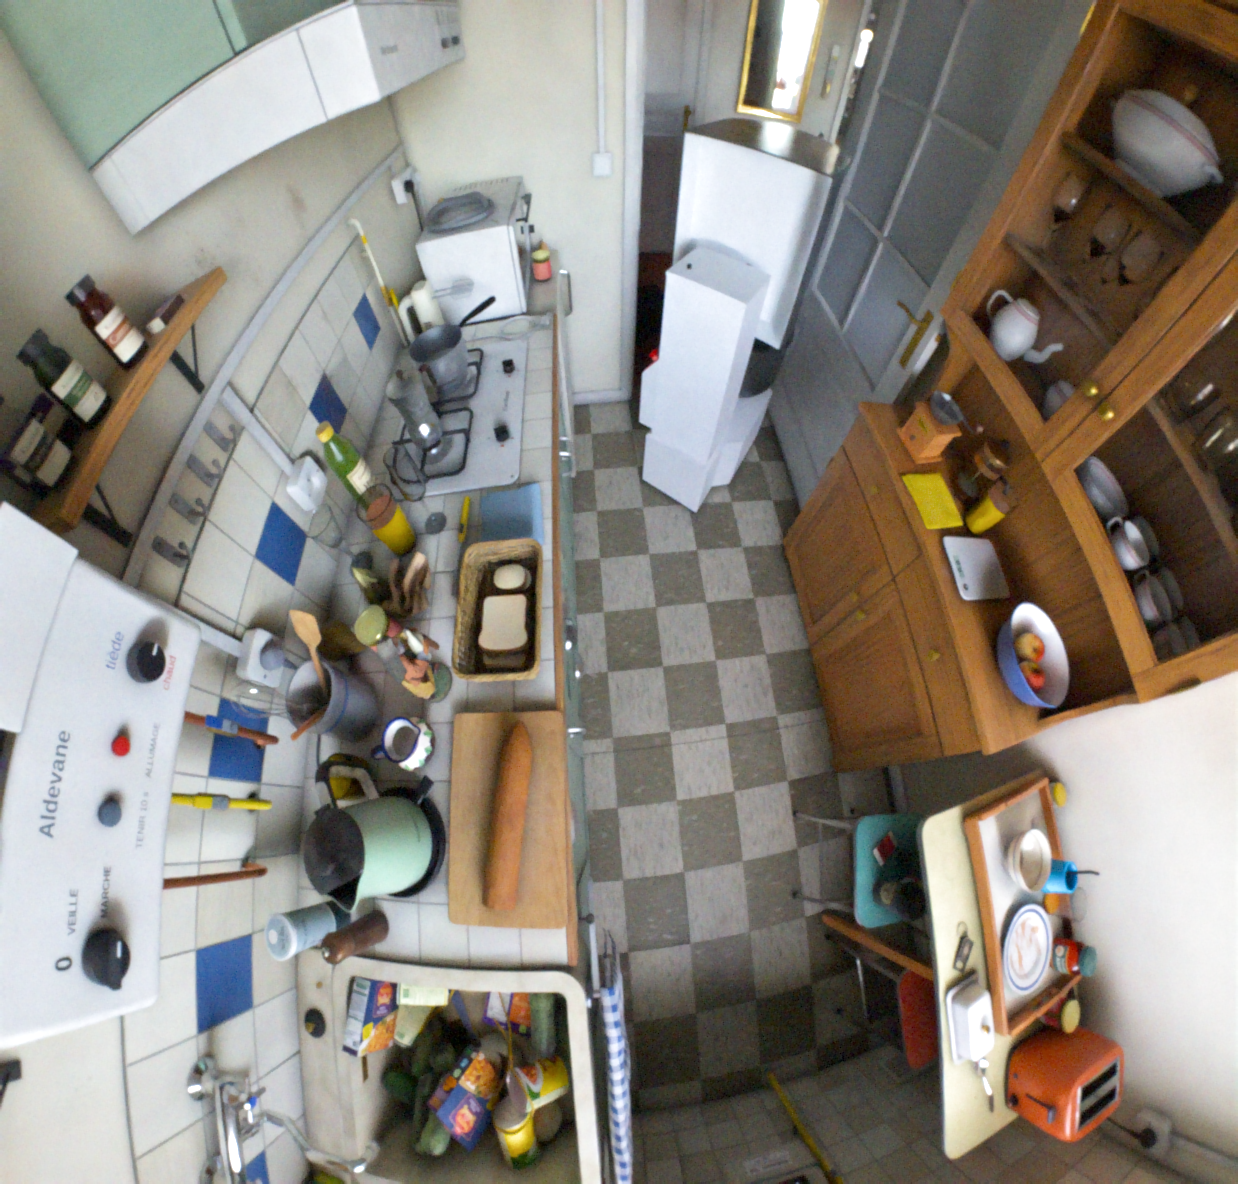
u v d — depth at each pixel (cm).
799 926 124.3
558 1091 52.6
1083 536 48.3
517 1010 62.3
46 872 11.5
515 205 102.3
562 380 144.9
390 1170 39.1
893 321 107.4
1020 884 56.4
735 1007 114.5
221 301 44.5
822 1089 92.3
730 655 165.4
